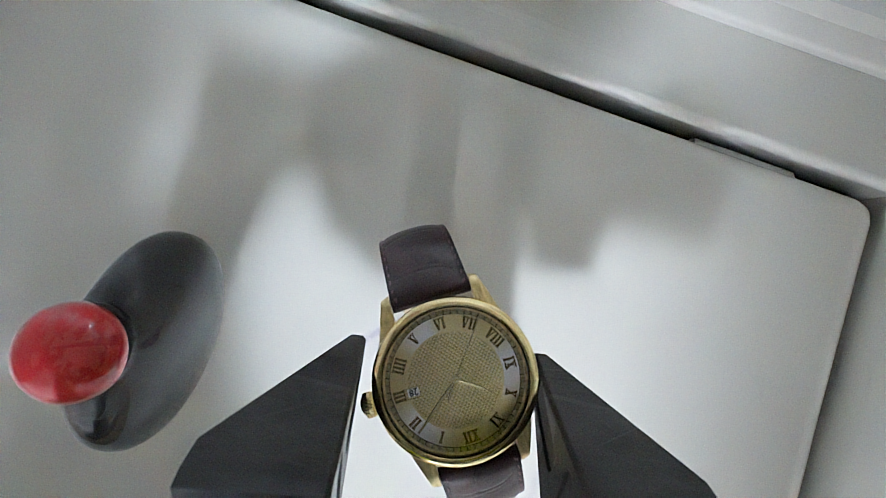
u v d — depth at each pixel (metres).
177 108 0.201
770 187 0.213
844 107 0.218
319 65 0.206
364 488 0.194
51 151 0.198
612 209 0.208
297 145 0.203
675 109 0.215
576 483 0.113
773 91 0.217
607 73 0.214
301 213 0.201
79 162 0.198
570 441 0.122
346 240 0.201
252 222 0.200
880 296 0.214
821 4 0.203
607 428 0.129
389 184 0.204
